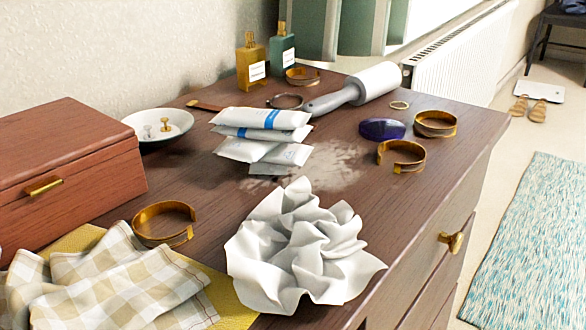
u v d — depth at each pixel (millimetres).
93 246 461
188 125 655
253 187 554
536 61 3598
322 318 386
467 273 1634
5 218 423
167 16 748
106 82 695
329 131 679
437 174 577
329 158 611
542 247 1741
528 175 2166
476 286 1567
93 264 423
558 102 2885
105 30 668
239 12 879
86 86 671
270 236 440
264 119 560
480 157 620
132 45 712
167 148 637
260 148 553
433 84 1632
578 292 1549
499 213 1932
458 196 641
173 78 798
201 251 457
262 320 384
